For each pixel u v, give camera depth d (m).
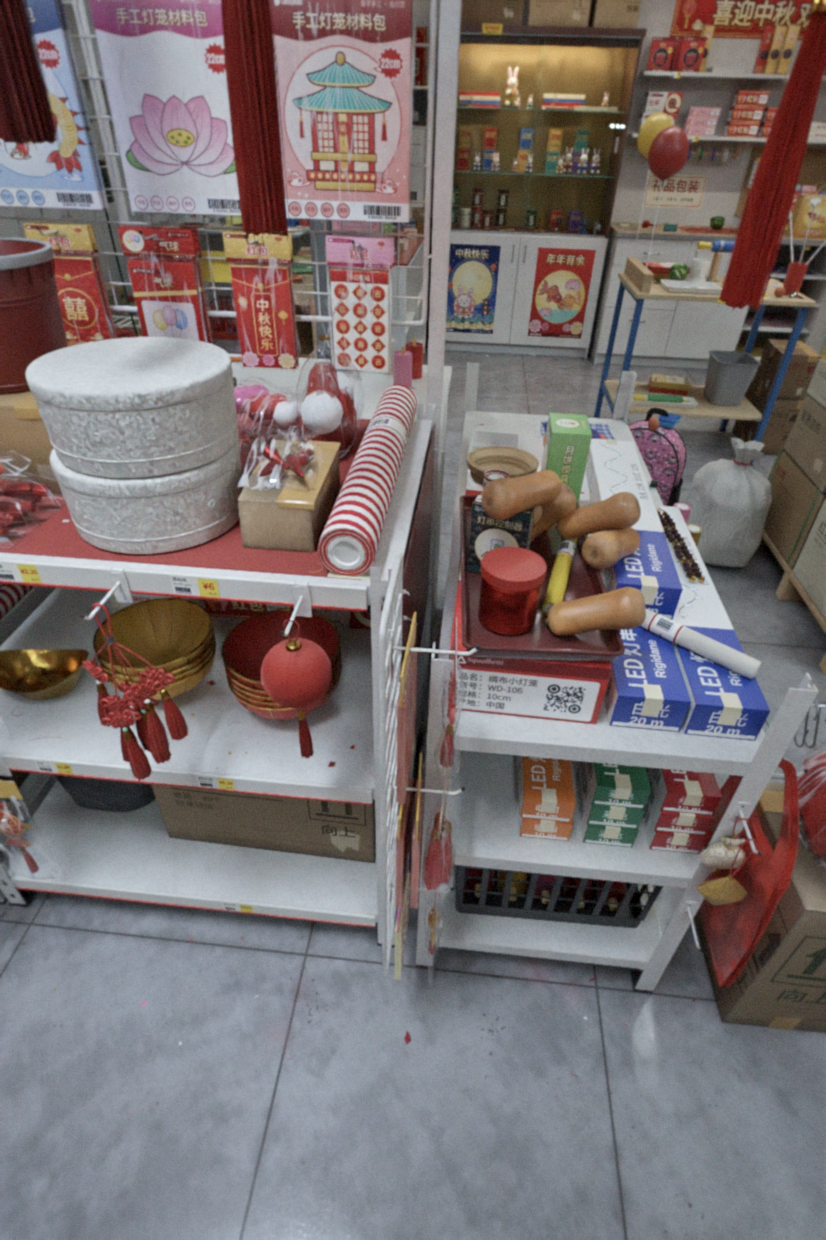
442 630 1.103
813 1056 1.226
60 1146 1.090
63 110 1.034
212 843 1.419
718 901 0.979
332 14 0.932
